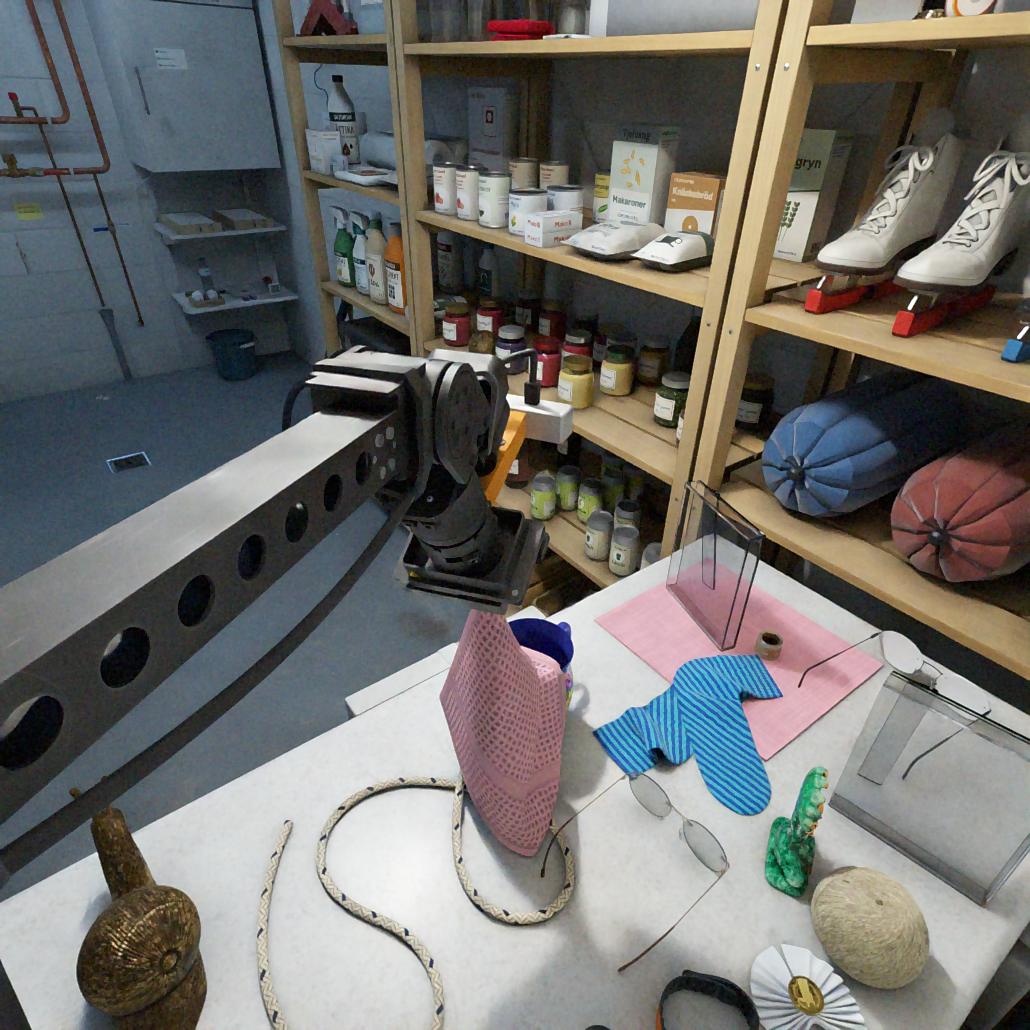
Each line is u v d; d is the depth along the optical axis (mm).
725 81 1396
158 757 181
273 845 661
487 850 659
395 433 319
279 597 2257
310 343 3954
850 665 871
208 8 2934
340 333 2463
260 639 2089
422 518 406
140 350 3782
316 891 625
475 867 645
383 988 561
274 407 3544
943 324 960
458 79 2082
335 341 2505
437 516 404
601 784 722
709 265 1256
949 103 1100
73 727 163
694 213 1348
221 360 3773
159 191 3506
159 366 3876
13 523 2602
